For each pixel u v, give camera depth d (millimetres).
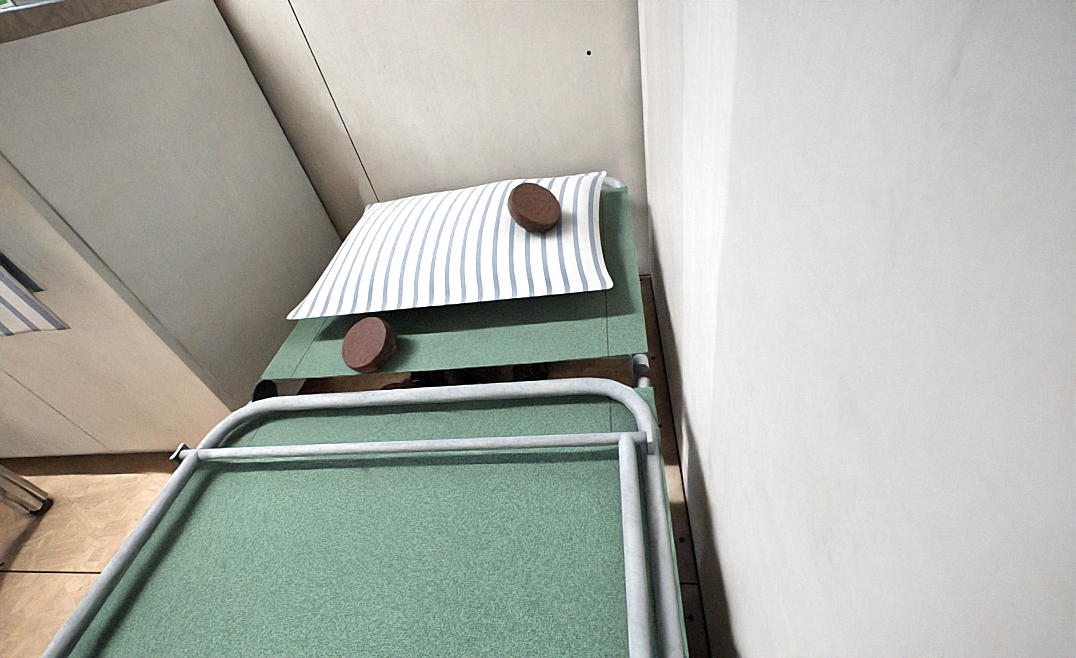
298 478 613
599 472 541
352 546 528
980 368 101
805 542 224
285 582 512
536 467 561
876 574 156
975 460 105
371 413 700
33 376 908
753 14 230
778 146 212
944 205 108
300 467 626
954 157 103
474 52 1013
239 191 999
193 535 580
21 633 902
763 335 263
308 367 805
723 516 456
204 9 952
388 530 535
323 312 807
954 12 99
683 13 425
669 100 578
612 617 429
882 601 154
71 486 1164
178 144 868
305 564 523
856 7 137
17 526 1101
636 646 375
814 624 222
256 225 1037
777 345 240
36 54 664
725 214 330
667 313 892
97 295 748
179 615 508
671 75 540
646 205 1212
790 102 193
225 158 970
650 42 747
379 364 750
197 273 883
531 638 431
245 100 1038
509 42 995
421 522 534
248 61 1063
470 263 771
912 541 133
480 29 983
